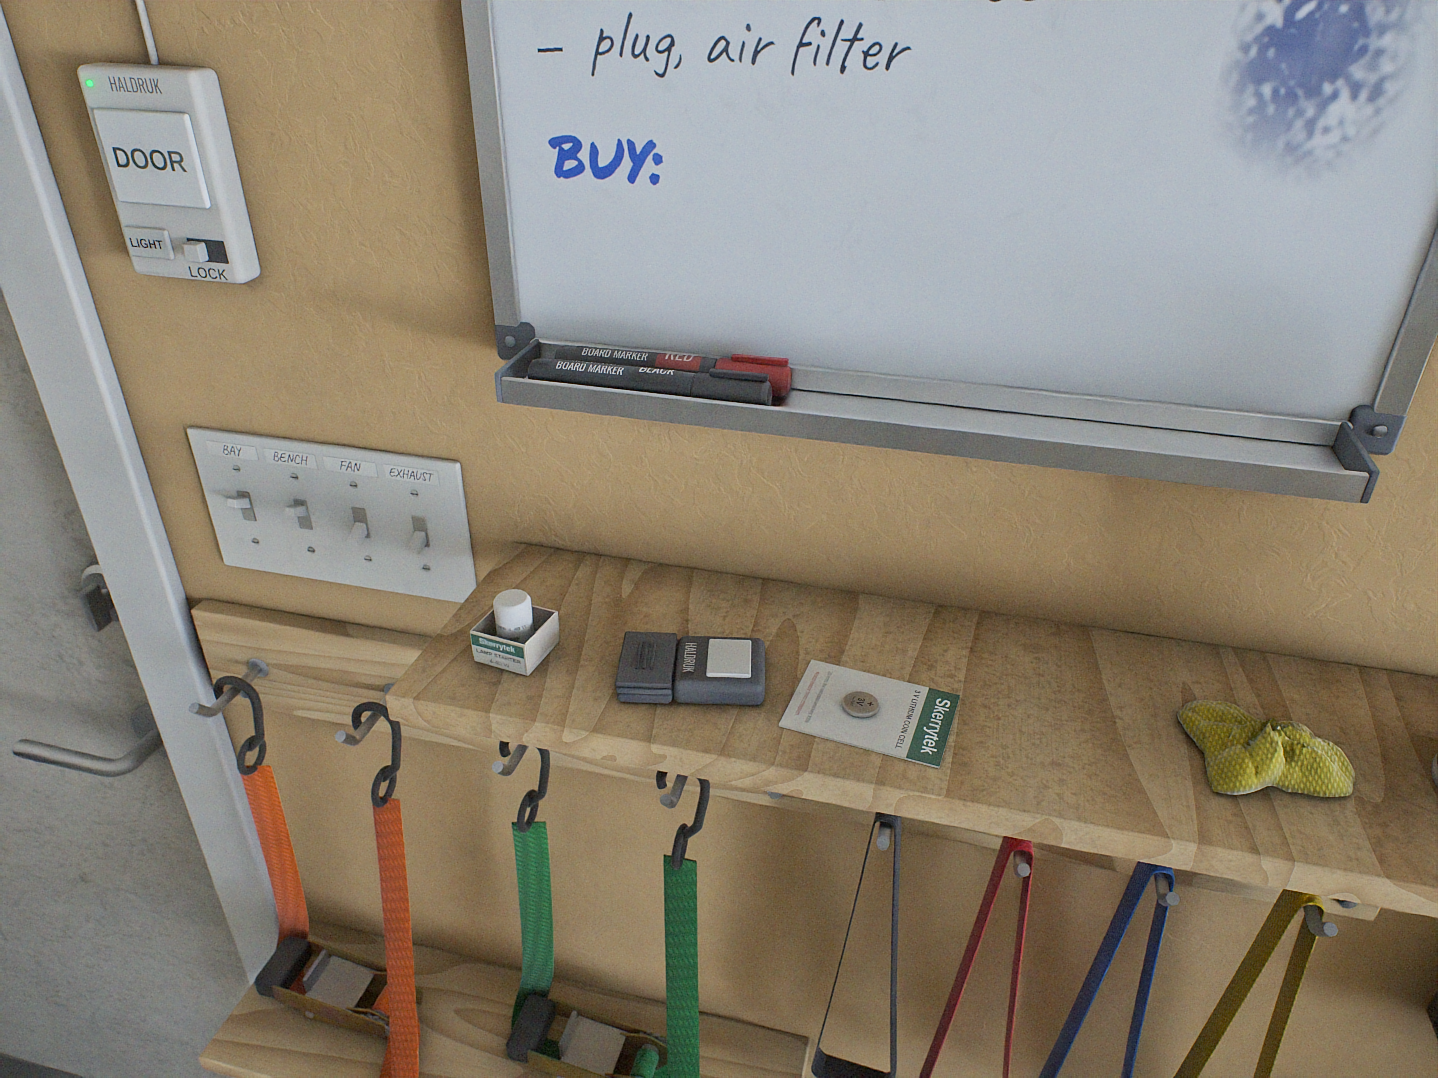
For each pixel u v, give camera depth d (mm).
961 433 505
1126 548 589
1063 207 496
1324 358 501
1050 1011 800
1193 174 475
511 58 525
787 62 494
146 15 570
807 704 550
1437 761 508
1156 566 590
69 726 1017
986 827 496
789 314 557
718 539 654
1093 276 508
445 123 562
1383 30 430
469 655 585
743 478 628
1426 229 463
